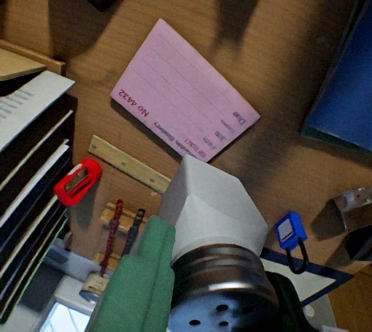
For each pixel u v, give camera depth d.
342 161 0.236
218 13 0.178
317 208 0.283
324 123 0.203
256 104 0.220
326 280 0.374
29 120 0.183
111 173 0.317
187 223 0.082
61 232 0.420
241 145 0.251
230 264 0.063
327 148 0.231
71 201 0.261
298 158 0.246
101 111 0.259
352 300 0.783
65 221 0.382
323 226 0.300
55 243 0.430
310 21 0.166
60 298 0.547
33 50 0.227
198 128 0.239
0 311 0.245
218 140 0.243
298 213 0.294
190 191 0.089
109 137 0.280
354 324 0.684
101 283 0.508
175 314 0.059
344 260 0.336
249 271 0.061
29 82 0.208
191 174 0.107
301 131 0.222
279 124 0.227
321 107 0.194
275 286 0.076
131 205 0.350
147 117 0.243
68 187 0.263
